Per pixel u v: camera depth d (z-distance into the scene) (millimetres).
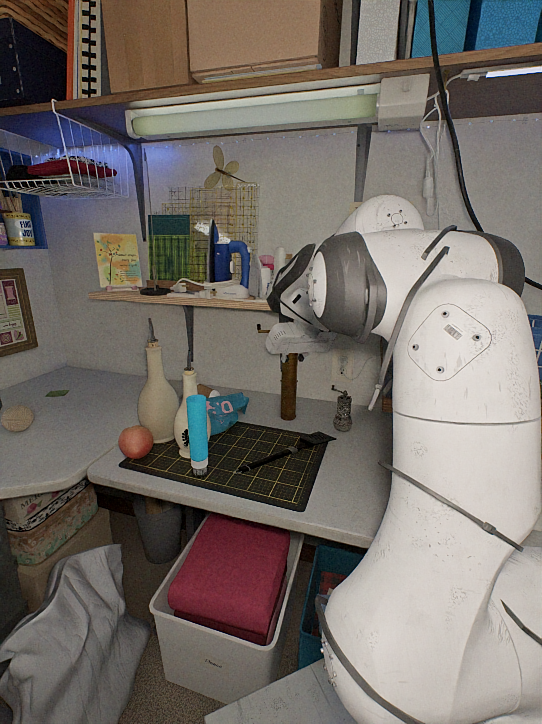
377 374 1118
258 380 1248
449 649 240
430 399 260
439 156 904
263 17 657
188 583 943
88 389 1238
